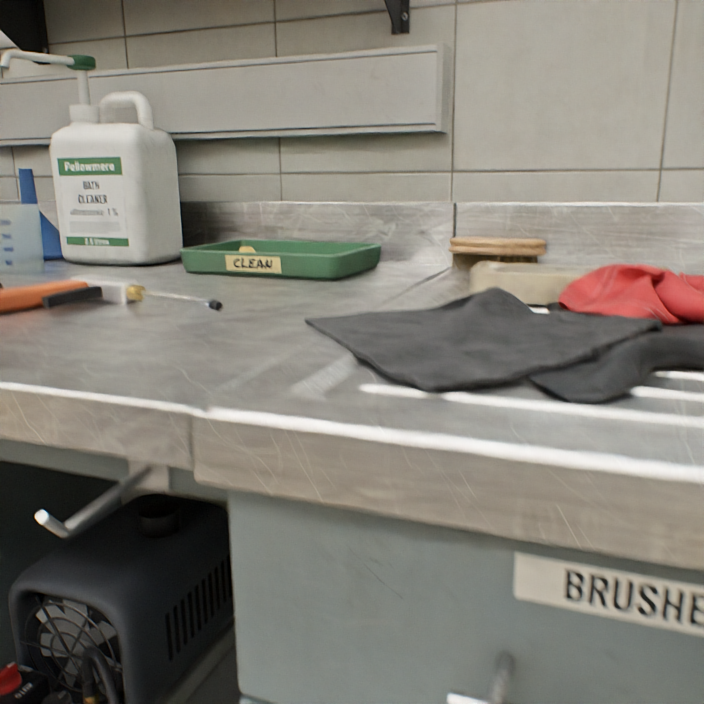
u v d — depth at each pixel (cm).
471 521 31.8
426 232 91.0
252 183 100.3
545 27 81.6
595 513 29.6
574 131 83.1
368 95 87.7
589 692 34.0
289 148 96.9
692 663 31.7
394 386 40.8
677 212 79.7
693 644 31.5
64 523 111.2
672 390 39.6
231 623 105.5
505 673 33.7
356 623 38.1
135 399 37.7
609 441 31.2
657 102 79.2
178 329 54.7
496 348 46.3
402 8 86.3
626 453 29.5
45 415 40.1
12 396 40.7
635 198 82.4
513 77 84.2
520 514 30.8
